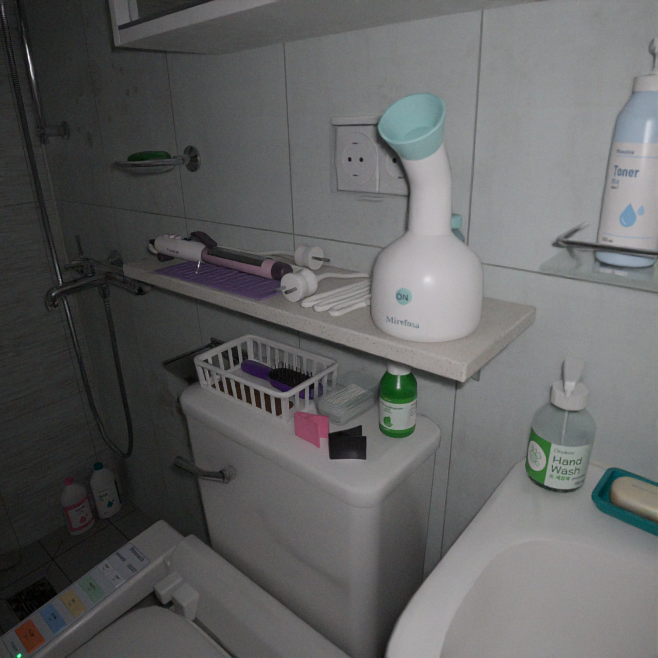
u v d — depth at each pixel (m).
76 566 1.452
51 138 1.268
